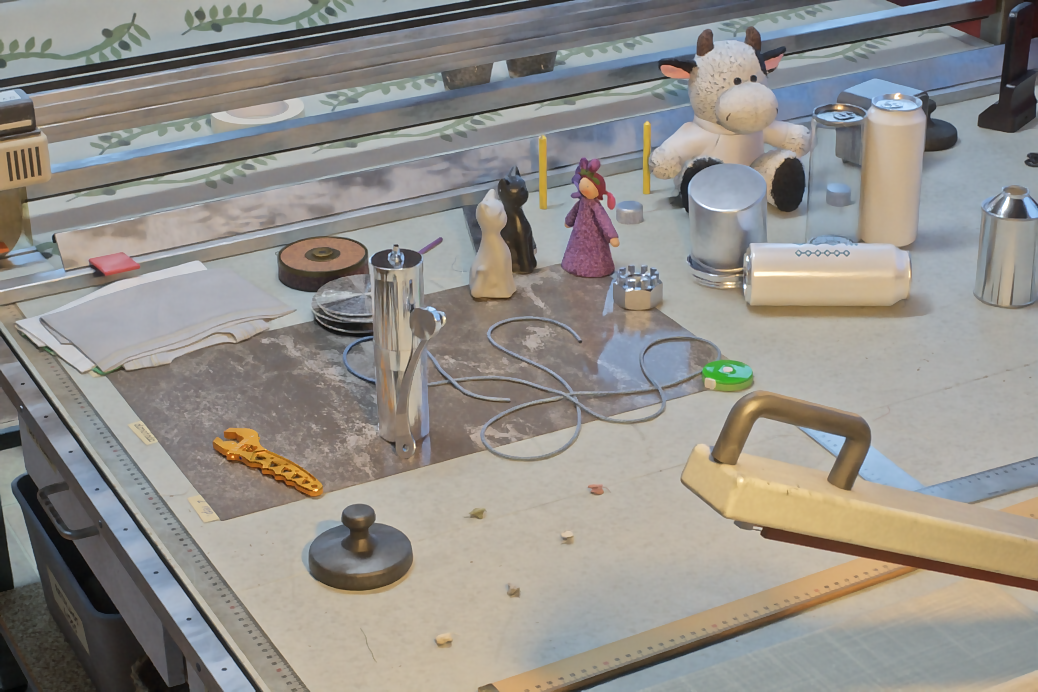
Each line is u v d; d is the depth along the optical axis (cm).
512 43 254.9
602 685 155.2
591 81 264.5
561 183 247.2
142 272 224.8
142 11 295.9
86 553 207.9
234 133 244.9
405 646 160.2
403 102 254.2
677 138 239.1
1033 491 180.5
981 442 188.7
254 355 206.6
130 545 175.4
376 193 237.9
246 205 231.4
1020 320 212.1
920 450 187.5
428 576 169.3
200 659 160.2
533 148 247.0
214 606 165.6
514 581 168.5
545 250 229.9
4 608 291.0
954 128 259.2
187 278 220.6
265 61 240.3
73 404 197.6
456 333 210.6
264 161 255.8
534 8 255.6
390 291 182.7
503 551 172.7
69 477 188.2
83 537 199.9
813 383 199.8
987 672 156.0
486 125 266.7
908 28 286.6
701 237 218.0
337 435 191.2
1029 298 215.0
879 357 204.8
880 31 284.4
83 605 256.2
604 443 189.5
